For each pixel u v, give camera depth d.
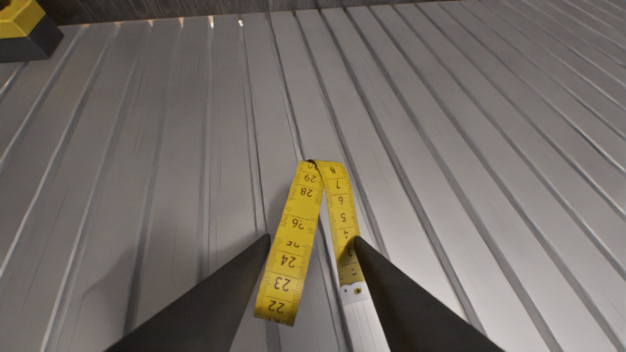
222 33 0.390
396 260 0.201
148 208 0.225
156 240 0.203
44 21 0.337
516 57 0.382
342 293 0.124
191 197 0.226
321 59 0.359
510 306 0.184
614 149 0.279
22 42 0.312
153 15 0.402
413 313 0.065
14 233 0.202
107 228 0.207
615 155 0.274
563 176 0.255
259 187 0.248
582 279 0.197
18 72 0.322
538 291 0.191
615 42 0.422
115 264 0.191
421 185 0.242
